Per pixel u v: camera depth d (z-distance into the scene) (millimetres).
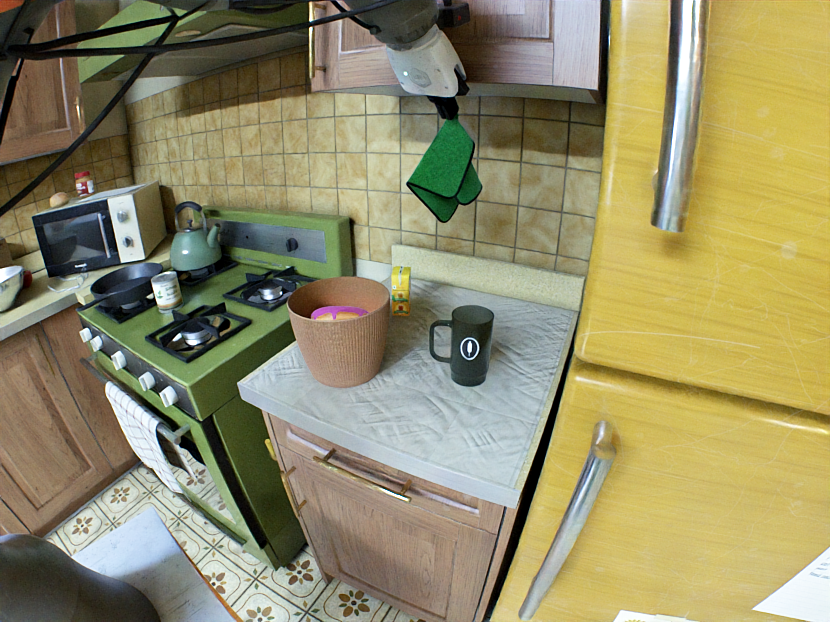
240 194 1374
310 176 1204
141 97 1436
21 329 914
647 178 238
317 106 1088
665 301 265
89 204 1155
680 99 163
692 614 377
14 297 949
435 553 741
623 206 253
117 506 1286
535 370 761
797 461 251
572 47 494
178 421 860
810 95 161
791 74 162
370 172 1109
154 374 825
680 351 273
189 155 1425
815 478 246
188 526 1278
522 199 958
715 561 329
